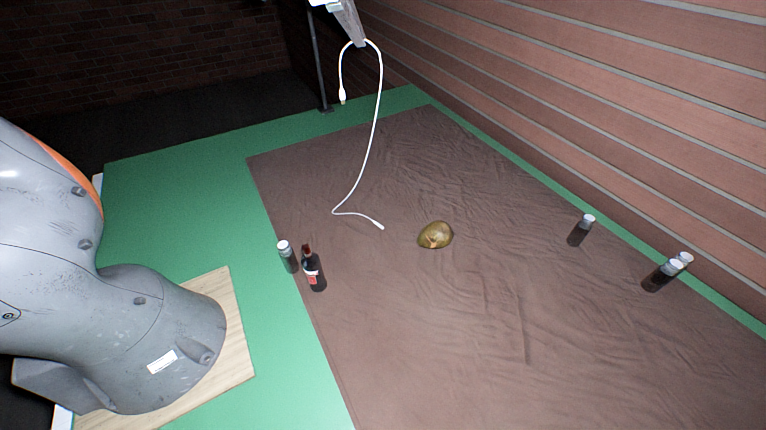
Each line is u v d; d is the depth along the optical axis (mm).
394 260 780
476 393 571
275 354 623
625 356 614
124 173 1037
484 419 542
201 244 822
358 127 1228
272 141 1165
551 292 714
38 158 358
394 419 543
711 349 622
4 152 327
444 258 783
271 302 703
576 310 682
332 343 636
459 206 913
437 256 787
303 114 1307
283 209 910
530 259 779
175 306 539
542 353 619
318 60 1172
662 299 699
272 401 565
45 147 377
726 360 607
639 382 581
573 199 931
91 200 411
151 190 976
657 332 647
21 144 344
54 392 493
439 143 1145
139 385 511
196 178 1016
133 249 812
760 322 661
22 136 350
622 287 721
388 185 981
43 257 332
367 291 719
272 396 571
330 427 537
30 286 324
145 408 538
